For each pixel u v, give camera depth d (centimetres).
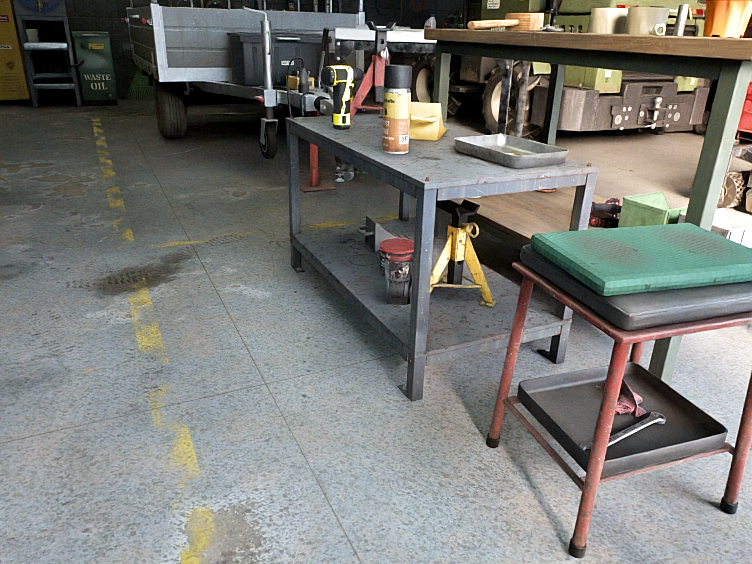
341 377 146.0
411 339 132.3
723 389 145.7
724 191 292.5
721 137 116.3
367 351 157.9
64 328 165.0
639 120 411.4
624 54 134.1
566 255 93.1
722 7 145.4
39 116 510.9
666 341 135.1
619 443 104.2
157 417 129.3
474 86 520.8
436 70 205.4
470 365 152.8
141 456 117.6
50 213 260.8
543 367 152.9
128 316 172.7
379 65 180.6
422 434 126.4
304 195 299.6
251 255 220.5
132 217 258.7
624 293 85.6
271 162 368.1
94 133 443.3
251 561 95.4
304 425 128.1
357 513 105.4
